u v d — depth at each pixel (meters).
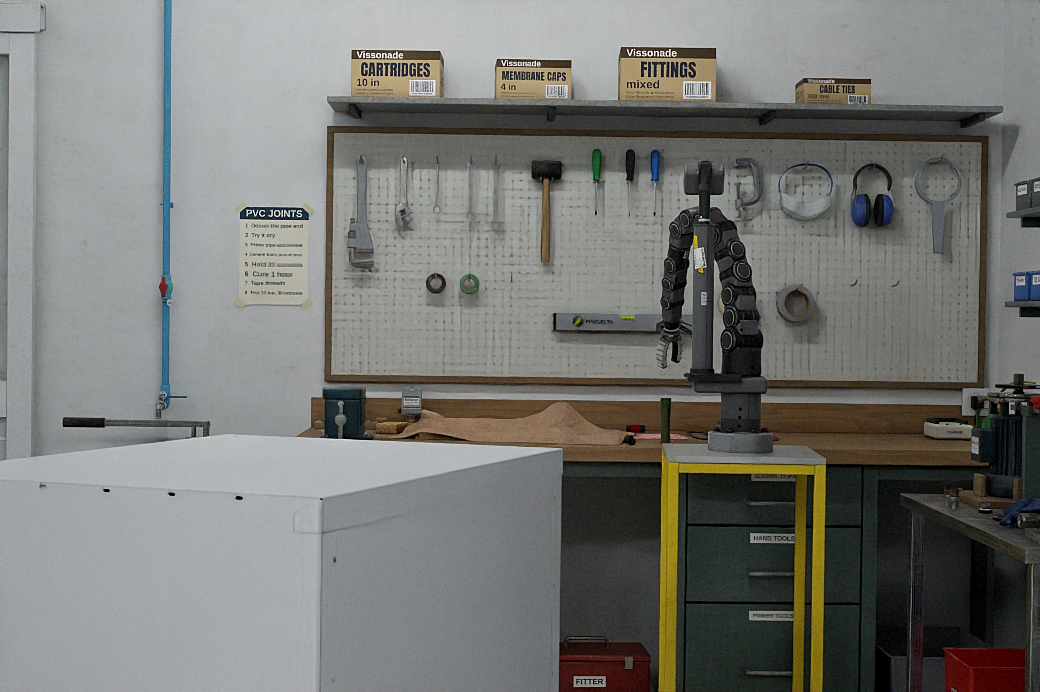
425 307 5.215
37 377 5.218
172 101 5.210
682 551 4.623
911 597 4.380
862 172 5.232
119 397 5.224
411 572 2.588
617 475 4.621
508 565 2.968
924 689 4.727
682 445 4.404
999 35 5.254
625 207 5.220
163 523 2.396
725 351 4.244
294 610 2.324
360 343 5.213
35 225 5.185
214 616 2.368
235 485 2.450
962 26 5.251
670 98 5.019
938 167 5.236
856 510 4.630
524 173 5.213
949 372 5.249
